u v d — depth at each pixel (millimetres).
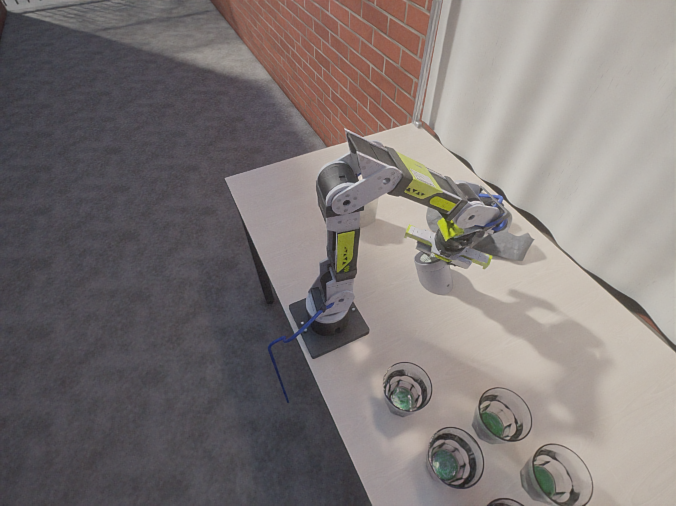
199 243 1953
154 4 4282
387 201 1091
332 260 710
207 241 1962
